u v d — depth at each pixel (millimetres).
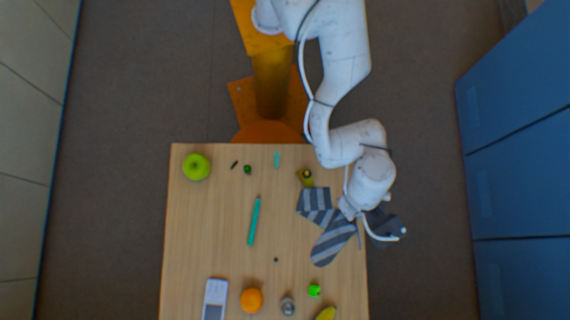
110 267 1689
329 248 996
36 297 1650
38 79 1571
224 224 1008
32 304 1534
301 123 1862
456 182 1815
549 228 1212
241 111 1872
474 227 1679
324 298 966
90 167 1801
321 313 932
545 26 1232
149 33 1985
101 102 1884
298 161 1055
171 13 2018
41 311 1636
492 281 1528
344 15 591
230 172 1044
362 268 987
